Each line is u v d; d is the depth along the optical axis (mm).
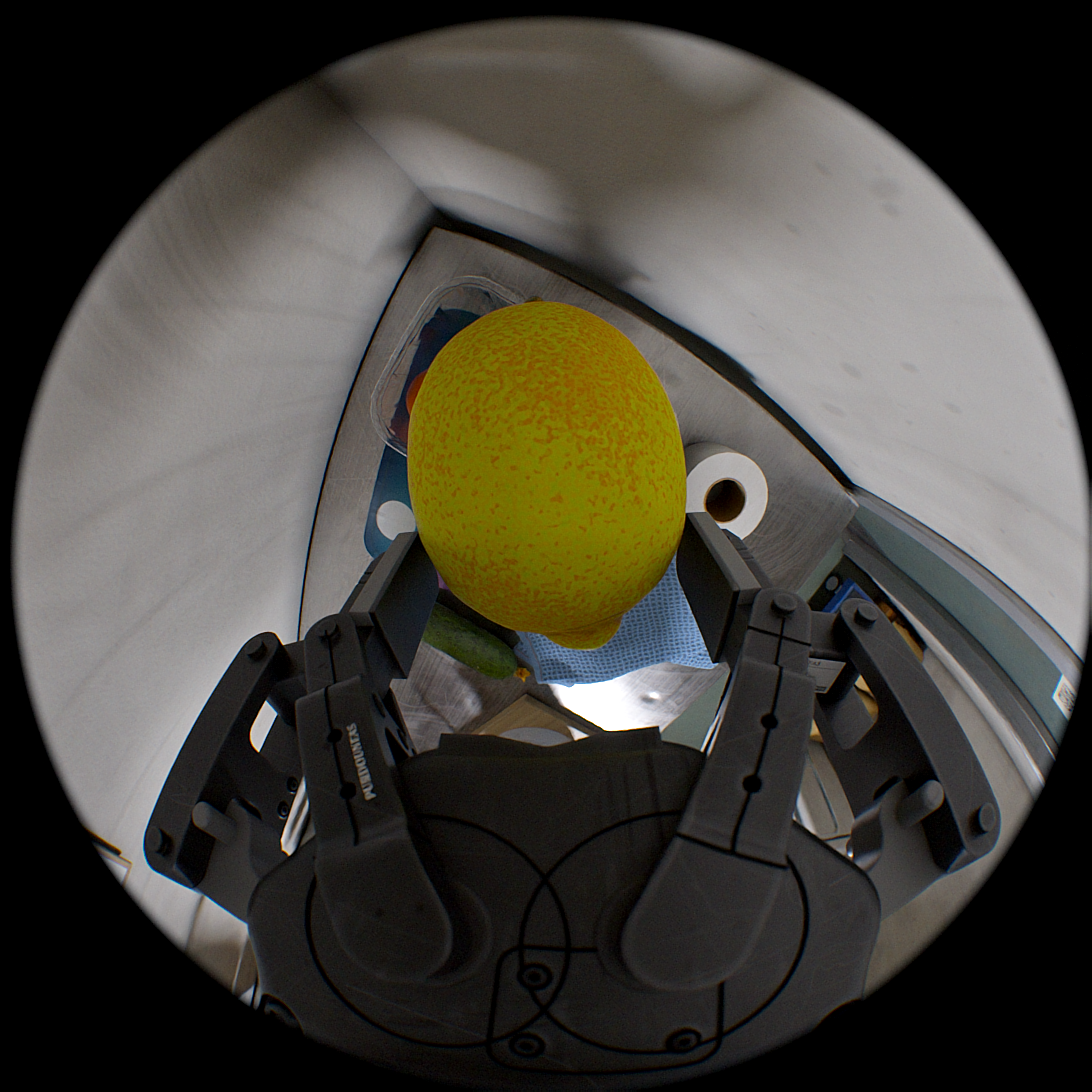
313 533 376
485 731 496
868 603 57
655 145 69
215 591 217
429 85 51
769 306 148
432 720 513
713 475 288
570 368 67
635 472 72
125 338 56
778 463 329
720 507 332
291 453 263
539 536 70
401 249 228
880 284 68
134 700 122
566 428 68
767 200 70
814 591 1334
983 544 137
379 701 52
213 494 178
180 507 147
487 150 107
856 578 1303
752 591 68
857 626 53
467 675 464
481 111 71
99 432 64
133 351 65
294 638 446
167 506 134
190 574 177
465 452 69
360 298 228
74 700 61
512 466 68
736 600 69
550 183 129
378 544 377
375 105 62
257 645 59
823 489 338
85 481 63
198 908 152
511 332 70
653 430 75
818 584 1318
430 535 82
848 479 346
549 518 70
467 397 69
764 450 324
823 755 1556
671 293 218
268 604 329
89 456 62
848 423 212
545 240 227
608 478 70
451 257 249
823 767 1448
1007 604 130
